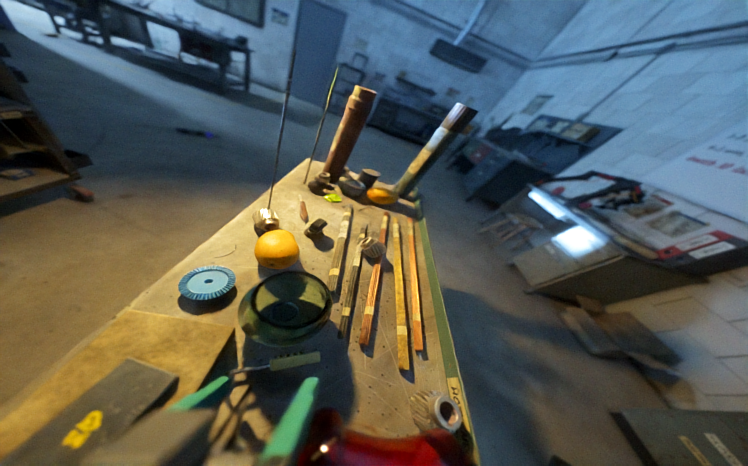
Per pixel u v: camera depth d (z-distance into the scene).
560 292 1.703
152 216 1.233
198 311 0.280
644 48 2.481
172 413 0.106
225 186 1.672
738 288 1.284
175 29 3.136
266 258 0.328
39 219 1.017
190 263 0.330
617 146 2.262
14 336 0.693
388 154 4.010
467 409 0.264
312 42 4.711
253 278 0.343
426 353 0.334
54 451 0.147
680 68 2.068
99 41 3.953
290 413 0.147
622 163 2.146
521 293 1.777
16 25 3.189
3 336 0.686
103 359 0.195
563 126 2.997
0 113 0.770
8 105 0.793
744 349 1.186
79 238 1.005
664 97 2.078
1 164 0.944
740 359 1.183
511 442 0.896
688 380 1.294
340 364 0.283
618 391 1.284
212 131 2.396
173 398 0.189
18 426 0.155
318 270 0.397
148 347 0.211
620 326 1.538
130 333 0.215
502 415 0.970
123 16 4.751
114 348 0.203
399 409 0.264
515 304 1.637
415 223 0.663
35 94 1.865
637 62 2.481
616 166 2.183
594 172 1.913
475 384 1.044
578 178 1.998
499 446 0.871
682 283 1.438
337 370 0.277
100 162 1.450
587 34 3.437
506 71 4.699
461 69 4.763
